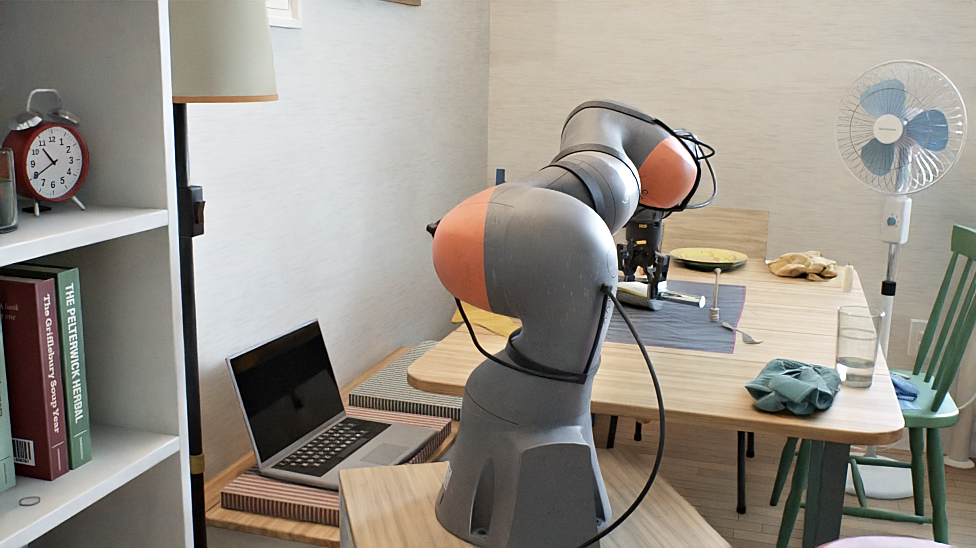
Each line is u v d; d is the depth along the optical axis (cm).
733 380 162.5
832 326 198.0
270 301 210.2
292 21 205.3
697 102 329.1
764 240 304.5
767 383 149.3
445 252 122.7
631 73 333.7
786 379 147.1
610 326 194.4
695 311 207.7
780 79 319.8
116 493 136.2
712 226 310.7
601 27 333.7
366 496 136.5
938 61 304.8
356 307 253.9
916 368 263.0
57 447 116.5
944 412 234.7
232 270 194.4
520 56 344.0
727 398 153.7
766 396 146.8
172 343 128.3
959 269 314.8
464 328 191.1
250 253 200.6
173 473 132.5
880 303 324.2
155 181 124.3
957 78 304.1
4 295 112.5
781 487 283.0
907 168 285.8
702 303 201.1
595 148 140.9
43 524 106.9
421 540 124.2
